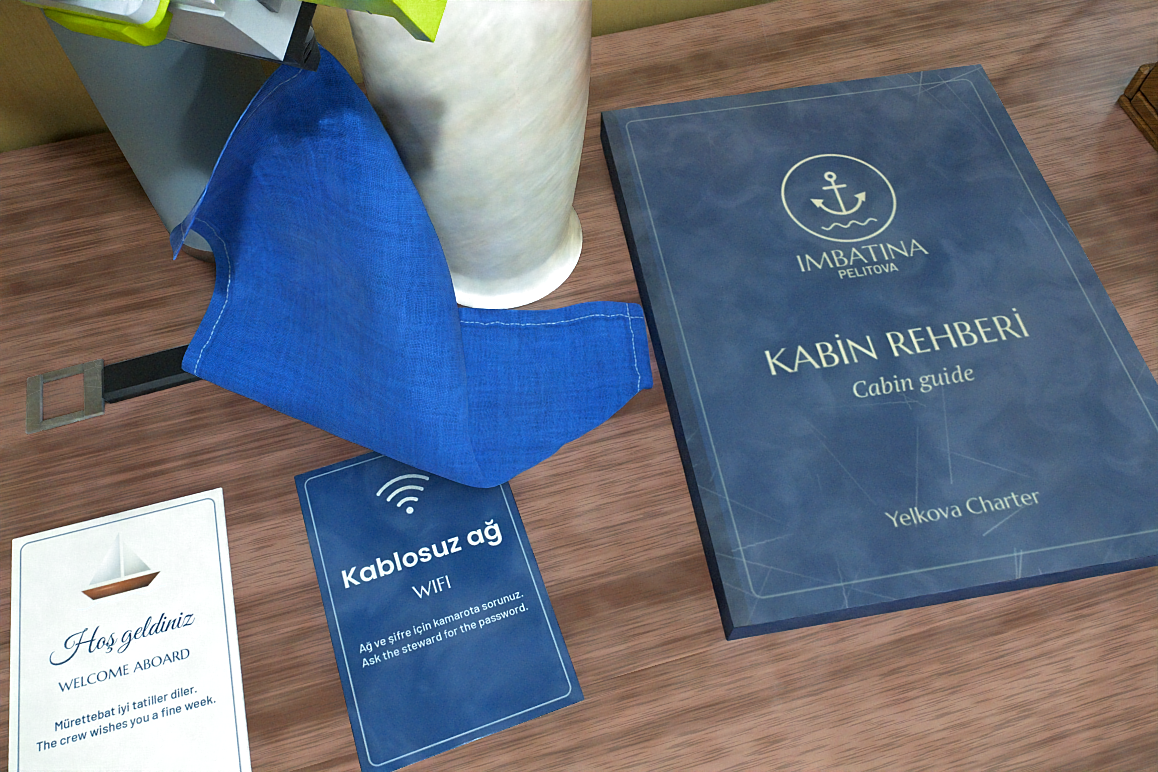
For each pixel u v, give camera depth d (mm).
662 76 614
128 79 414
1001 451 455
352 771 405
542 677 423
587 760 407
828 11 645
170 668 425
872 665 426
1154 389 472
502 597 441
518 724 414
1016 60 621
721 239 520
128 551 453
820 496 444
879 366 479
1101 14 643
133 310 524
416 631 433
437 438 438
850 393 471
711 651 430
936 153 551
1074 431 461
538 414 485
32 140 593
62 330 517
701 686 422
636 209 531
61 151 583
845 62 620
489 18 358
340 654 428
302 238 435
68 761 406
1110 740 410
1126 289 529
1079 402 469
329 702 419
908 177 542
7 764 406
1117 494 444
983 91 576
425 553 452
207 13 259
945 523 437
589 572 448
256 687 422
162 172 465
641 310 520
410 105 395
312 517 461
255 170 411
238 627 436
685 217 528
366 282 411
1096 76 613
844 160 549
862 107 570
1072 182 569
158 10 251
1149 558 433
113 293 529
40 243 547
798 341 487
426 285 411
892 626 435
